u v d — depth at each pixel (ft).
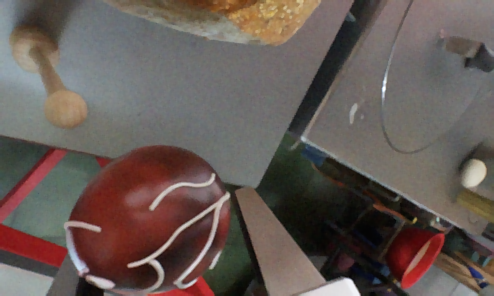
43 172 2.657
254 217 0.348
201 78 0.817
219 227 0.329
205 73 0.817
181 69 0.777
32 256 0.709
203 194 0.316
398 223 5.093
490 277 8.675
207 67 0.813
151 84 0.751
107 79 0.692
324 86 1.138
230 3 0.511
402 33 1.198
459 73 1.595
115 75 0.698
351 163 1.387
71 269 0.345
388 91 1.310
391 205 8.038
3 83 0.593
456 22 1.377
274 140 1.061
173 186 0.290
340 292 0.247
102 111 0.715
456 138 1.939
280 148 4.836
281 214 5.568
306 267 0.282
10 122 0.626
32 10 0.572
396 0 1.103
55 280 0.337
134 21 0.673
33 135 0.658
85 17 0.621
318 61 1.019
